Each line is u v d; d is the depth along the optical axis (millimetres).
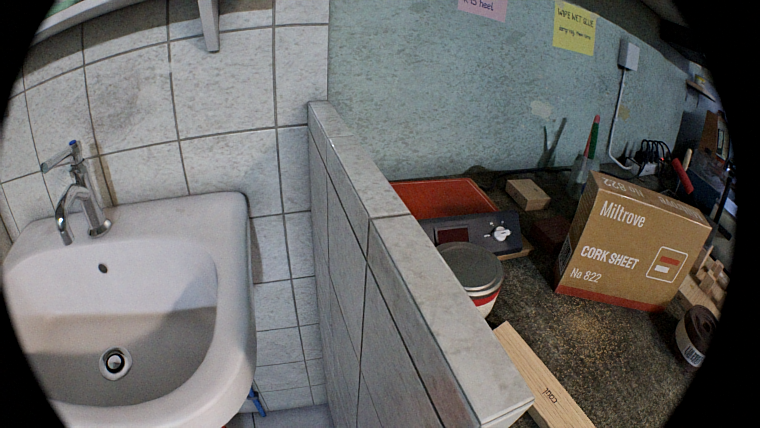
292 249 609
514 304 354
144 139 424
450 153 605
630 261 303
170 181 473
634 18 537
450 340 145
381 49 471
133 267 406
